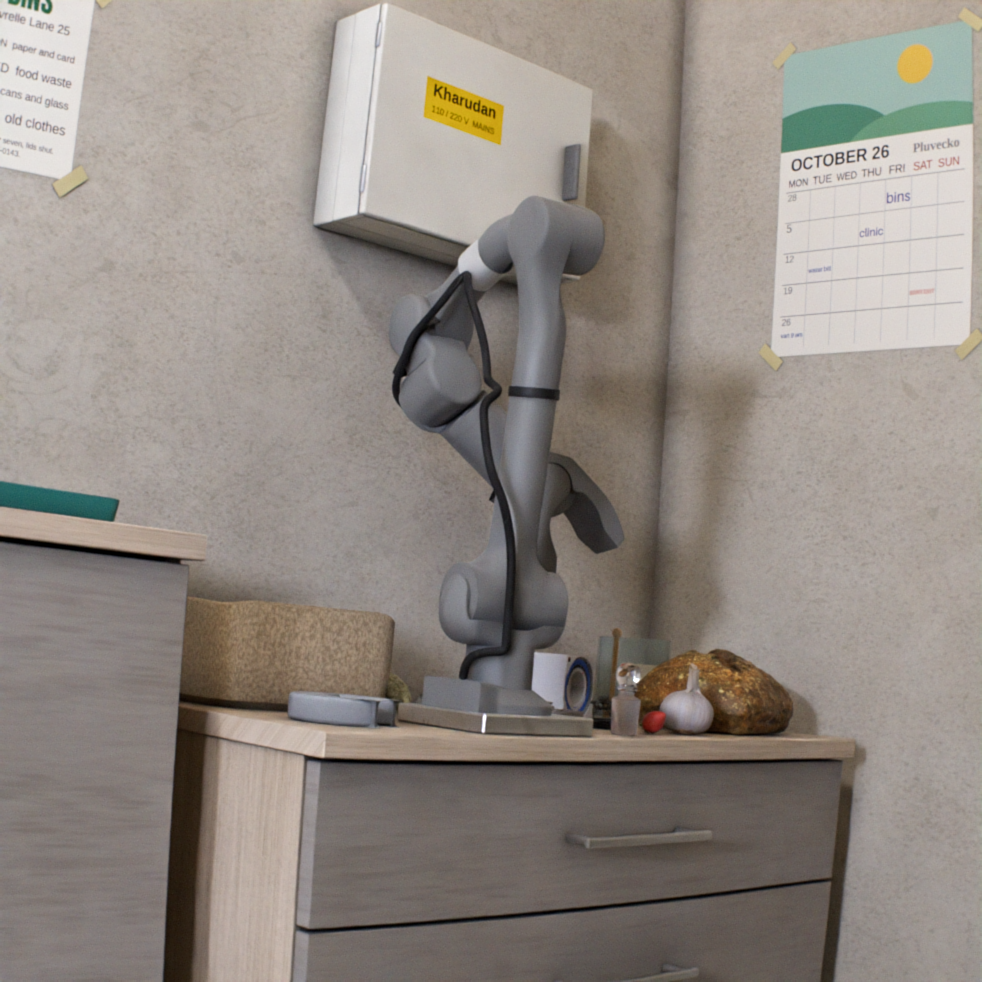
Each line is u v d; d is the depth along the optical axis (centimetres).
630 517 204.4
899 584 179.1
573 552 196.7
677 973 147.0
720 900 157.7
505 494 144.8
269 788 126.6
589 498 160.5
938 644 174.0
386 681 153.1
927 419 179.0
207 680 141.3
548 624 146.1
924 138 183.3
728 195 206.1
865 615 182.1
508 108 177.8
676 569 204.8
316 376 169.3
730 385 202.0
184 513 157.1
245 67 163.0
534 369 144.4
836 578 185.9
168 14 156.0
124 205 152.5
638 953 148.6
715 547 200.5
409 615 177.7
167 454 155.9
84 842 119.2
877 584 181.4
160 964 123.5
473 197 173.7
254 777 128.4
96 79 150.1
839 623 184.7
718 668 169.4
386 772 127.1
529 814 138.5
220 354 160.6
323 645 147.2
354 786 124.8
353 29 169.0
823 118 195.4
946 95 181.4
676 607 204.0
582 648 197.5
